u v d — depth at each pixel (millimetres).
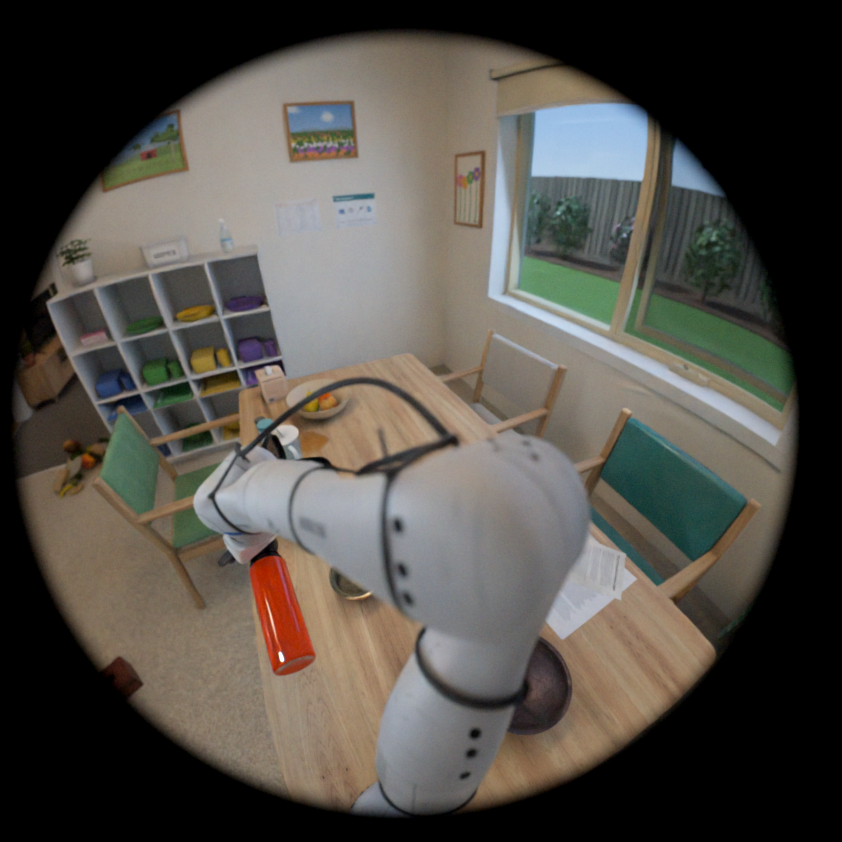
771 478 1009
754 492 1084
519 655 206
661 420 1415
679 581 882
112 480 1085
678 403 1305
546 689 621
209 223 1972
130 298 1982
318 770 534
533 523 130
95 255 1778
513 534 126
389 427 1387
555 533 137
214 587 1627
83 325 1921
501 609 128
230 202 1957
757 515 1080
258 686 1264
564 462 183
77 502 2097
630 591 788
